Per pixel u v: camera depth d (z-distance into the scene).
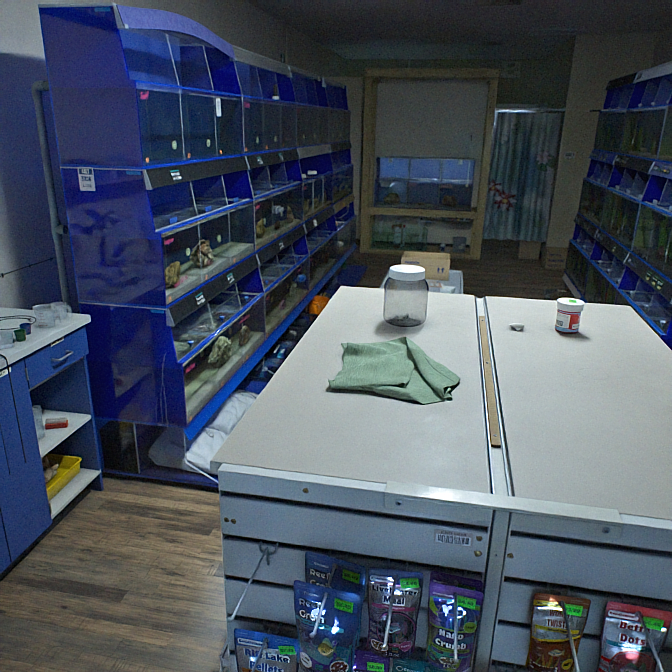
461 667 0.819
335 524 0.840
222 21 4.950
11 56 2.689
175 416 2.793
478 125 8.009
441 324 1.484
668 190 3.806
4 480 2.199
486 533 0.796
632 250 3.968
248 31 5.553
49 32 2.306
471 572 0.837
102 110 2.368
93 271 2.620
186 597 2.261
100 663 1.980
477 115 7.970
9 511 2.240
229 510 0.869
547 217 7.697
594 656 0.828
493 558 0.806
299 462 0.870
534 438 0.949
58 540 2.554
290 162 4.722
